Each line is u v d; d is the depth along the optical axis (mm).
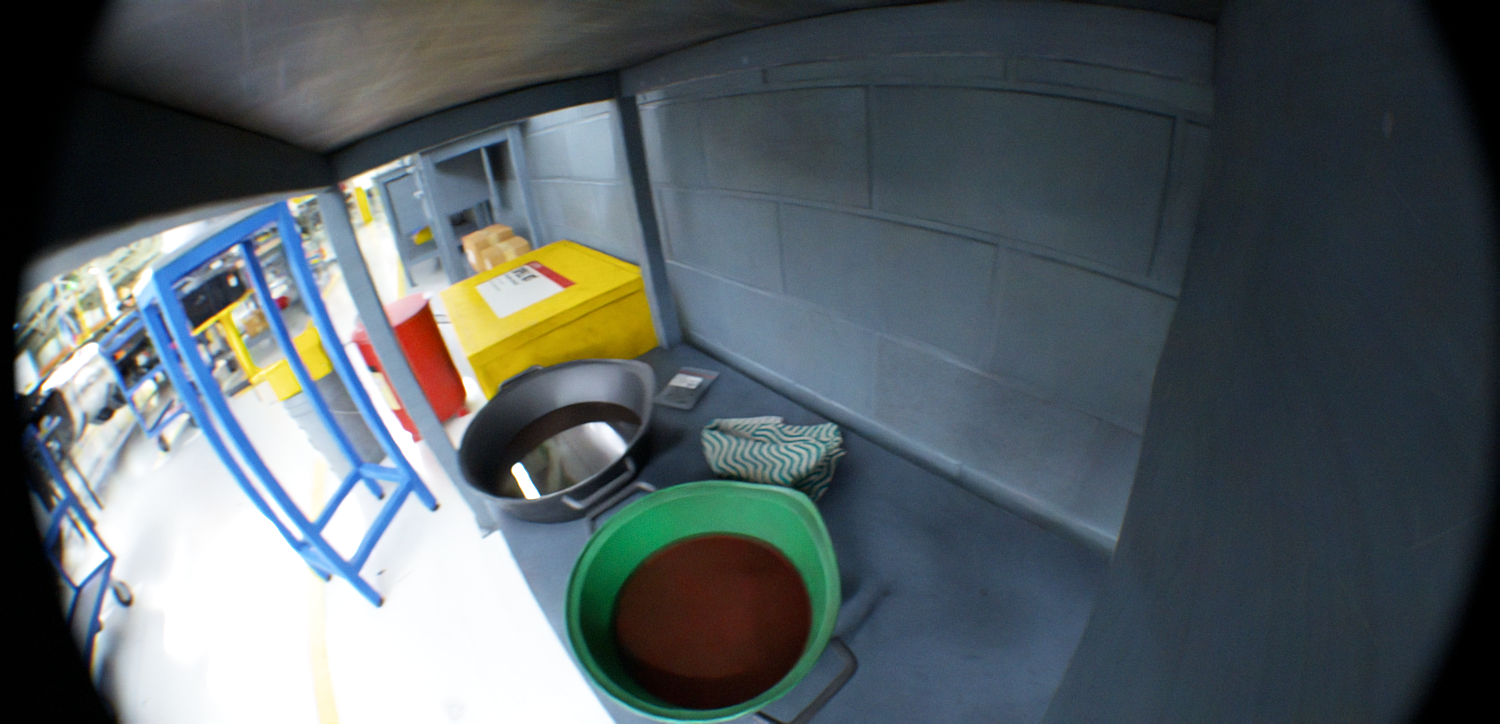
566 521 691
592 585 522
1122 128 352
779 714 423
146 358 1541
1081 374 512
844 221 705
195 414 410
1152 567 126
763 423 866
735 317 1054
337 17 111
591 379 944
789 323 921
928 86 500
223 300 1413
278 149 234
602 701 437
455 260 1526
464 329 1026
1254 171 114
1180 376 214
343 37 136
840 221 711
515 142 1540
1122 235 405
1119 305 439
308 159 350
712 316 1128
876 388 819
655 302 1089
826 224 735
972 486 739
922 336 692
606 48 499
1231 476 86
